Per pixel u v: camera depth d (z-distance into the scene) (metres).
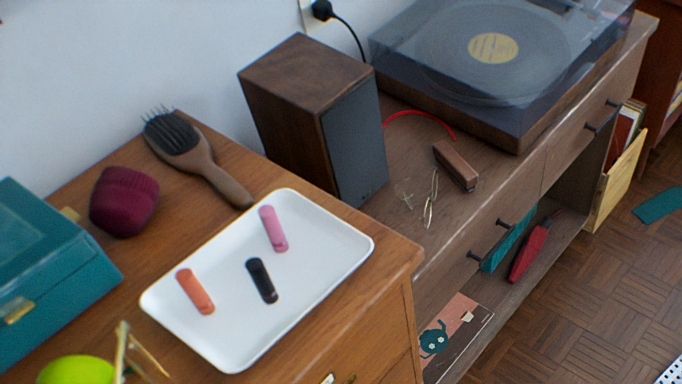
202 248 0.688
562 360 1.648
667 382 1.579
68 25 0.686
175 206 0.747
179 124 0.780
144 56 0.779
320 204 0.755
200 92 0.877
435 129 1.066
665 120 1.902
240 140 0.987
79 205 0.744
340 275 0.693
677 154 2.071
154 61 0.794
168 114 0.800
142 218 0.701
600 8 1.267
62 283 0.616
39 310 0.611
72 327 0.656
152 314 0.640
